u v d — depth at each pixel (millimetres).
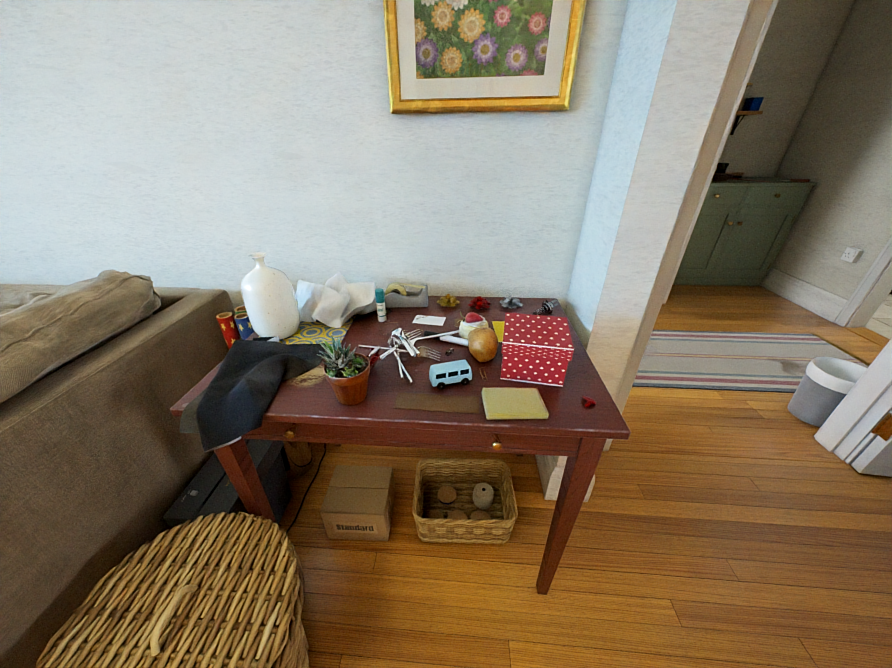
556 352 684
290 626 661
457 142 936
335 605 999
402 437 710
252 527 799
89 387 738
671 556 1103
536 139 917
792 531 1167
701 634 931
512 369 733
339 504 1105
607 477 1361
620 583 1039
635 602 996
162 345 917
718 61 621
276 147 979
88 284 881
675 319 2512
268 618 647
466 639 928
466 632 941
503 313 1031
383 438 717
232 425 653
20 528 624
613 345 940
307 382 751
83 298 828
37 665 592
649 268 824
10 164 1066
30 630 644
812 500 1265
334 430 716
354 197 1032
